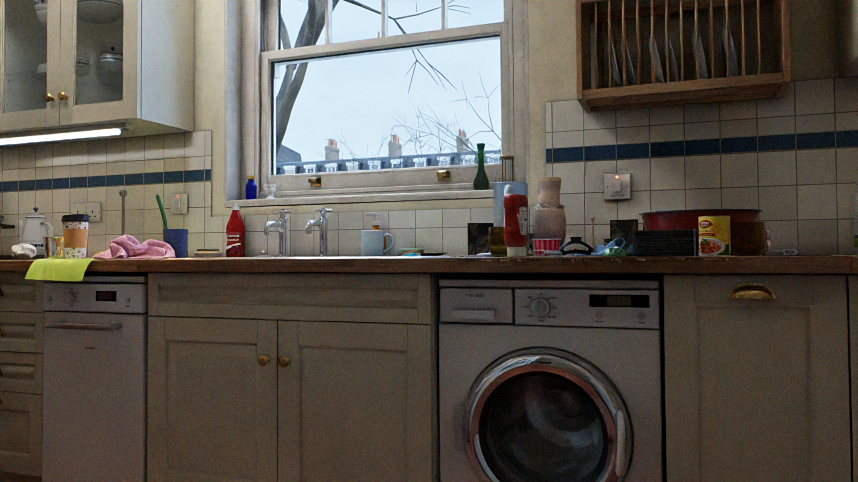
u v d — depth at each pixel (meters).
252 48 2.940
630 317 1.743
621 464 1.659
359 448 1.968
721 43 2.086
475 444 1.834
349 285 1.991
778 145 2.127
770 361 1.606
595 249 1.912
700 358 1.665
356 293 1.987
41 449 2.391
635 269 1.677
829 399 1.561
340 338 1.997
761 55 2.158
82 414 2.317
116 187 3.043
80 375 2.324
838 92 2.075
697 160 2.209
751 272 1.587
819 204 2.085
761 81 1.954
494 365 1.834
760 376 1.613
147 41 2.665
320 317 2.021
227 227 2.750
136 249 2.364
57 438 2.353
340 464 1.988
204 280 2.169
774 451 1.599
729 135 2.178
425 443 1.898
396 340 1.935
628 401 1.744
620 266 1.689
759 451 1.609
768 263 1.575
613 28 2.318
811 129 2.098
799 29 2.123
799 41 2.122
